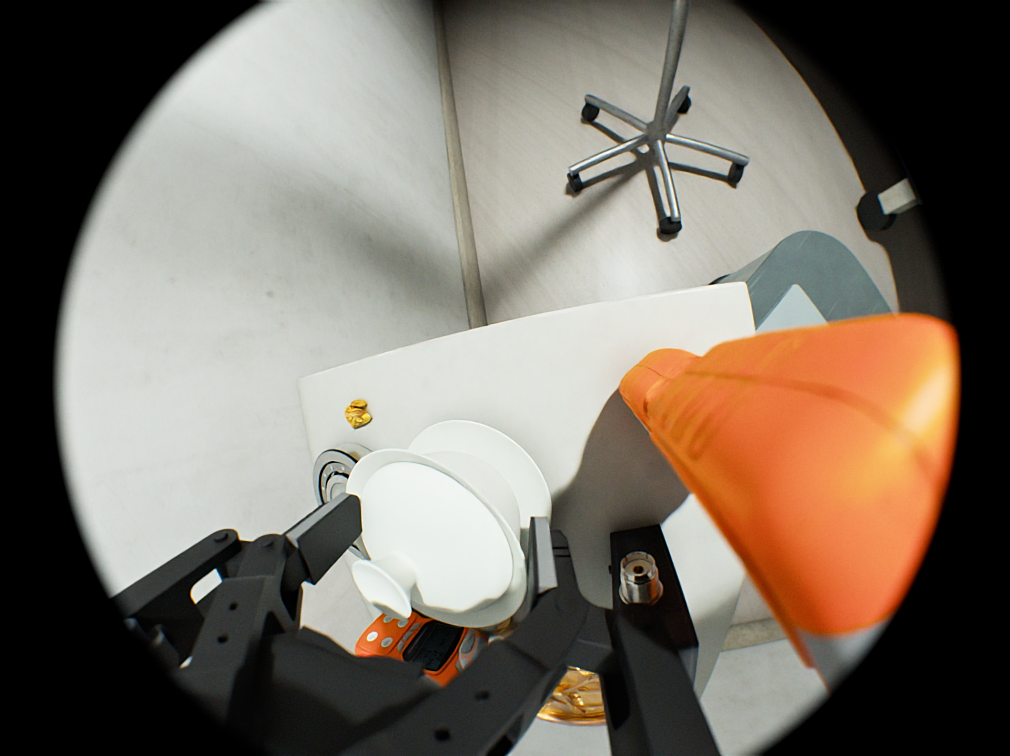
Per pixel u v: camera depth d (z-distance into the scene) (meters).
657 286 0.585
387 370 0.176
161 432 0.101
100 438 0.060
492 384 0.150
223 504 0.135
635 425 0.126
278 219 0.201
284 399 0.209
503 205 0.697
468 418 0.157
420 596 0.087
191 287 0.126
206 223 0.130
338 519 0.084
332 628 0.184
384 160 0.372
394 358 0.173
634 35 0.461
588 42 0.521
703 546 0.115
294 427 0.215
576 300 0.657
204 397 0.137
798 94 0.311
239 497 0.149
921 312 0.262
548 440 0.142
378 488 0.096
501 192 0.694
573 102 0.584
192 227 0.119
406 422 0.174
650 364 0.088
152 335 0.099
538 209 0.665
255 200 0.172
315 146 0.232
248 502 0.156
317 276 0.256
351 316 0.305
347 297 0.300
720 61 0.385
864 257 0.342
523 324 0.141
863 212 0.304
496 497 0.101
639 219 0.579
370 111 0.324
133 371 0.085
